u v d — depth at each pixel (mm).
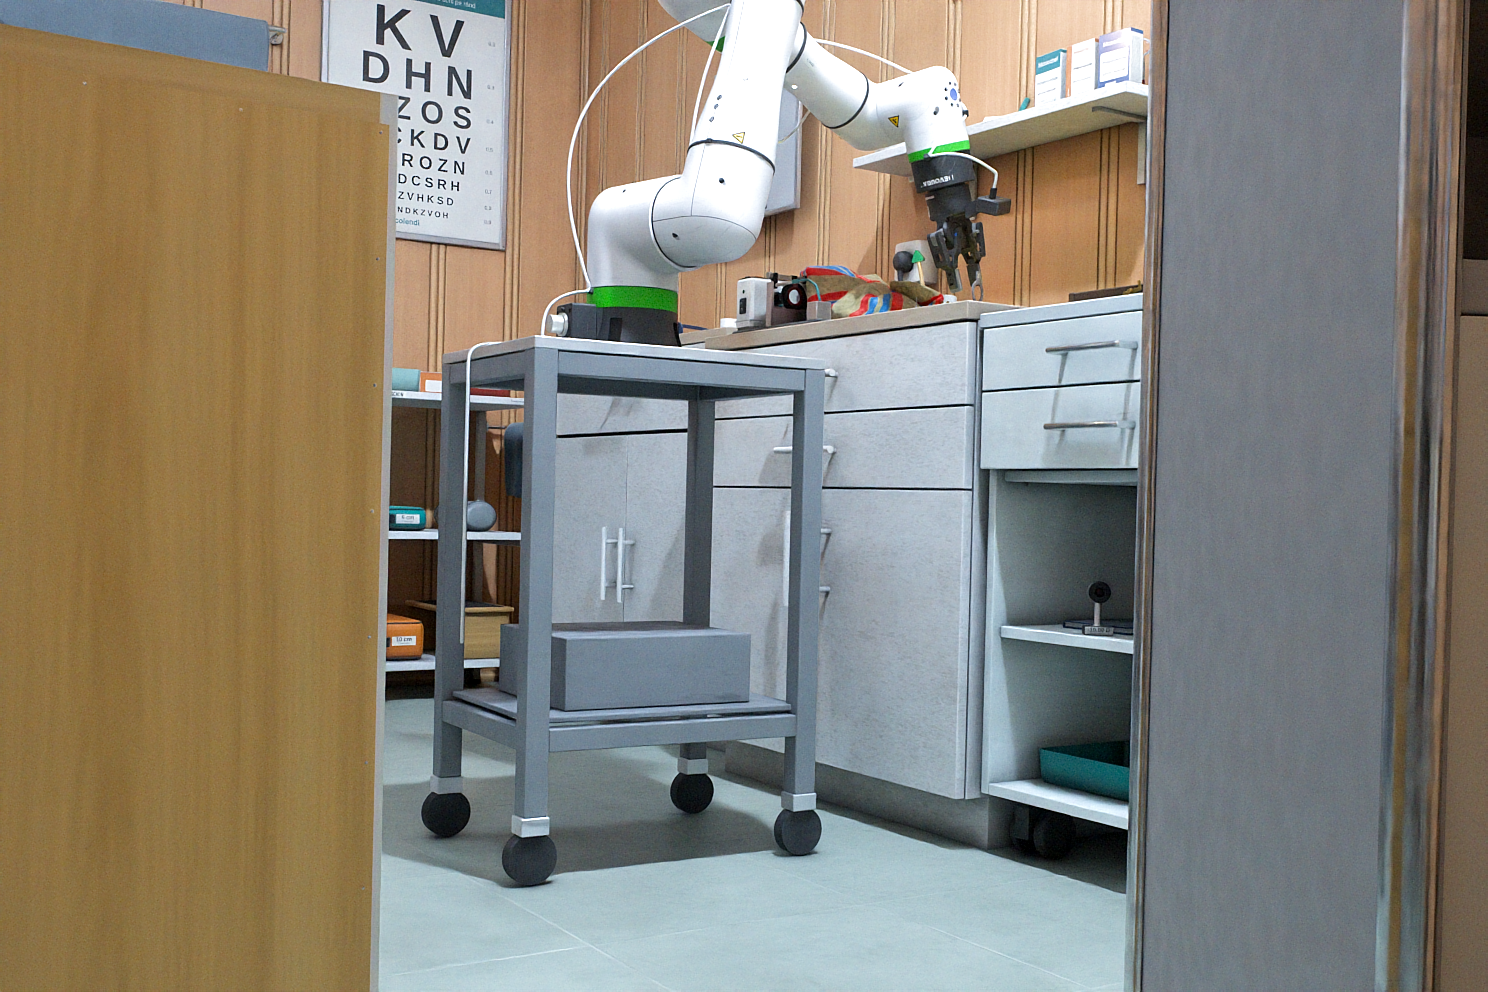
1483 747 540
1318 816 634
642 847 2311
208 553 1141
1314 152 658
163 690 1124
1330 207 638
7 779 1066
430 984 1641
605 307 2255
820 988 1661
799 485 2269
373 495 1212
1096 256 2750
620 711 2159
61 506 1082
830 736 2584
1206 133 820
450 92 4219
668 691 2220
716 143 2141
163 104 1115
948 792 2329
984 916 1970
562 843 2324
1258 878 707
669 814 2558
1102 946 1848
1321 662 635
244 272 1151
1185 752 830
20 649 1069
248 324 1154
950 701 2329
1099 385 2104
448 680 2333
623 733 2122
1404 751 541
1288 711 673
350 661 1205
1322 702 633
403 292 4165
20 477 1066
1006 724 2325
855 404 2541
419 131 4174
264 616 1165
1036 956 1800
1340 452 620
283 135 1166
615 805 2621
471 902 1975
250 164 1152
